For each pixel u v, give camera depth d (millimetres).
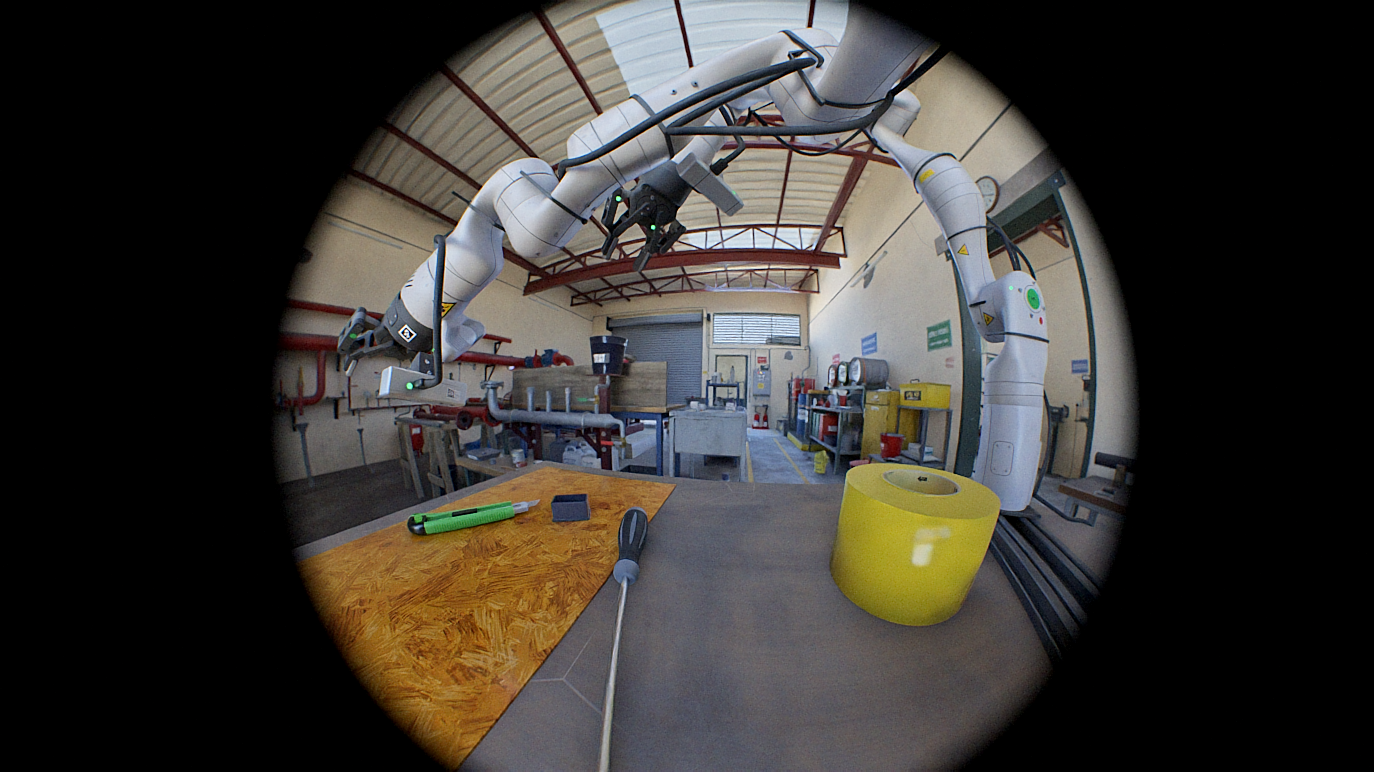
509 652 90
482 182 1816
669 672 106
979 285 214
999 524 159
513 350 4513
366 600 60
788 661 111
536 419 1303
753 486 447
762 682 98
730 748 58
